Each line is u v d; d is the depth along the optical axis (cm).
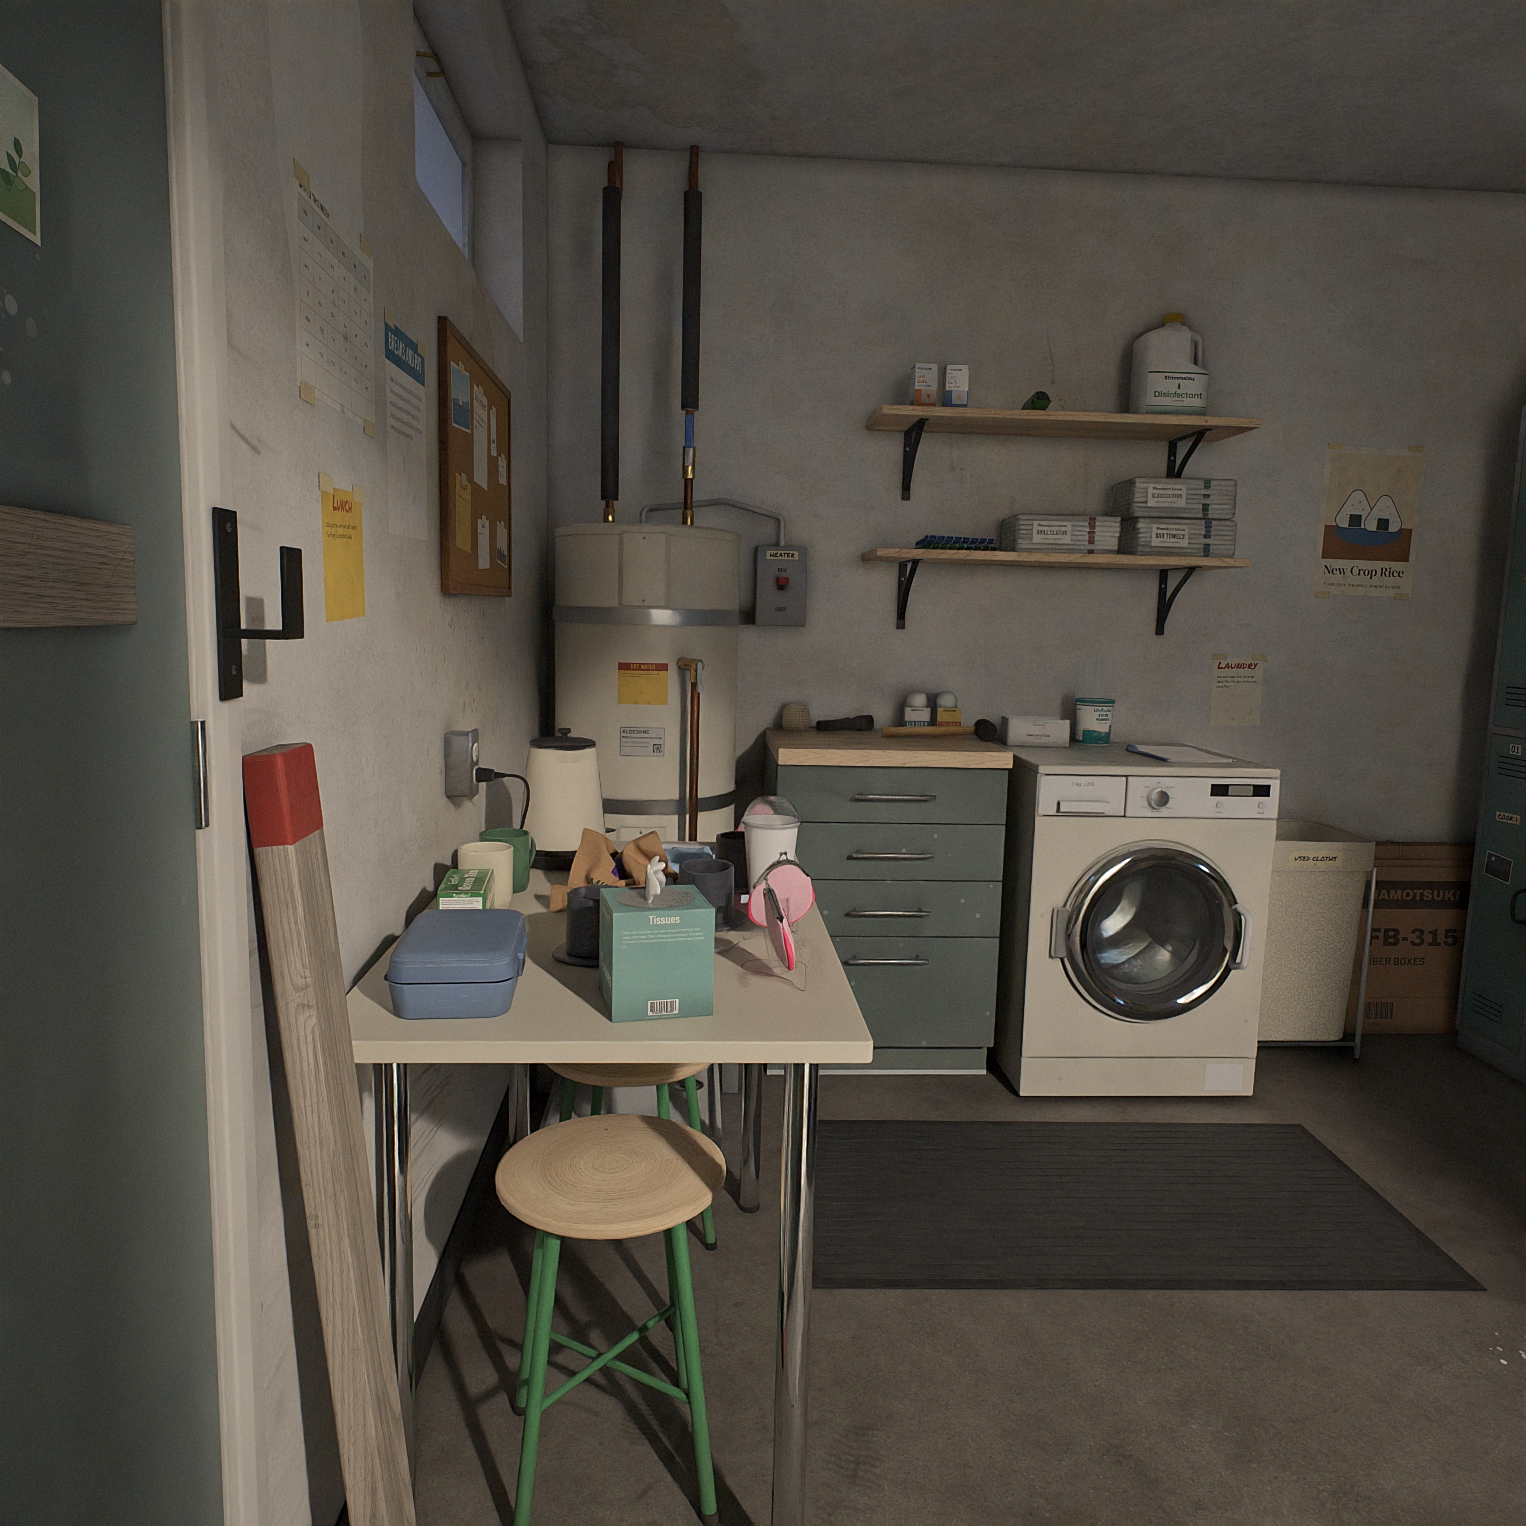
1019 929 278.1
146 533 83.4
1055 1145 252.7
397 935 156.2
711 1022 123.4
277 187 107.4
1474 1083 294.3
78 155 73.4
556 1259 141.2
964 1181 235.3
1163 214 306.4
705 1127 250.5
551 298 299.8
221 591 92.0
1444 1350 184.9
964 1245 211.3
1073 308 308.2
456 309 187.3
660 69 252.5
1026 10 224.3
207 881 94.1
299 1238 118.5
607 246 271.7
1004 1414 167.5
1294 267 310.4
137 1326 84.0
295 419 113.2
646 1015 123.3
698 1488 151.9
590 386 303.3
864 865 276.7
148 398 83.3
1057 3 221.5
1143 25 228.8
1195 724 325.7
